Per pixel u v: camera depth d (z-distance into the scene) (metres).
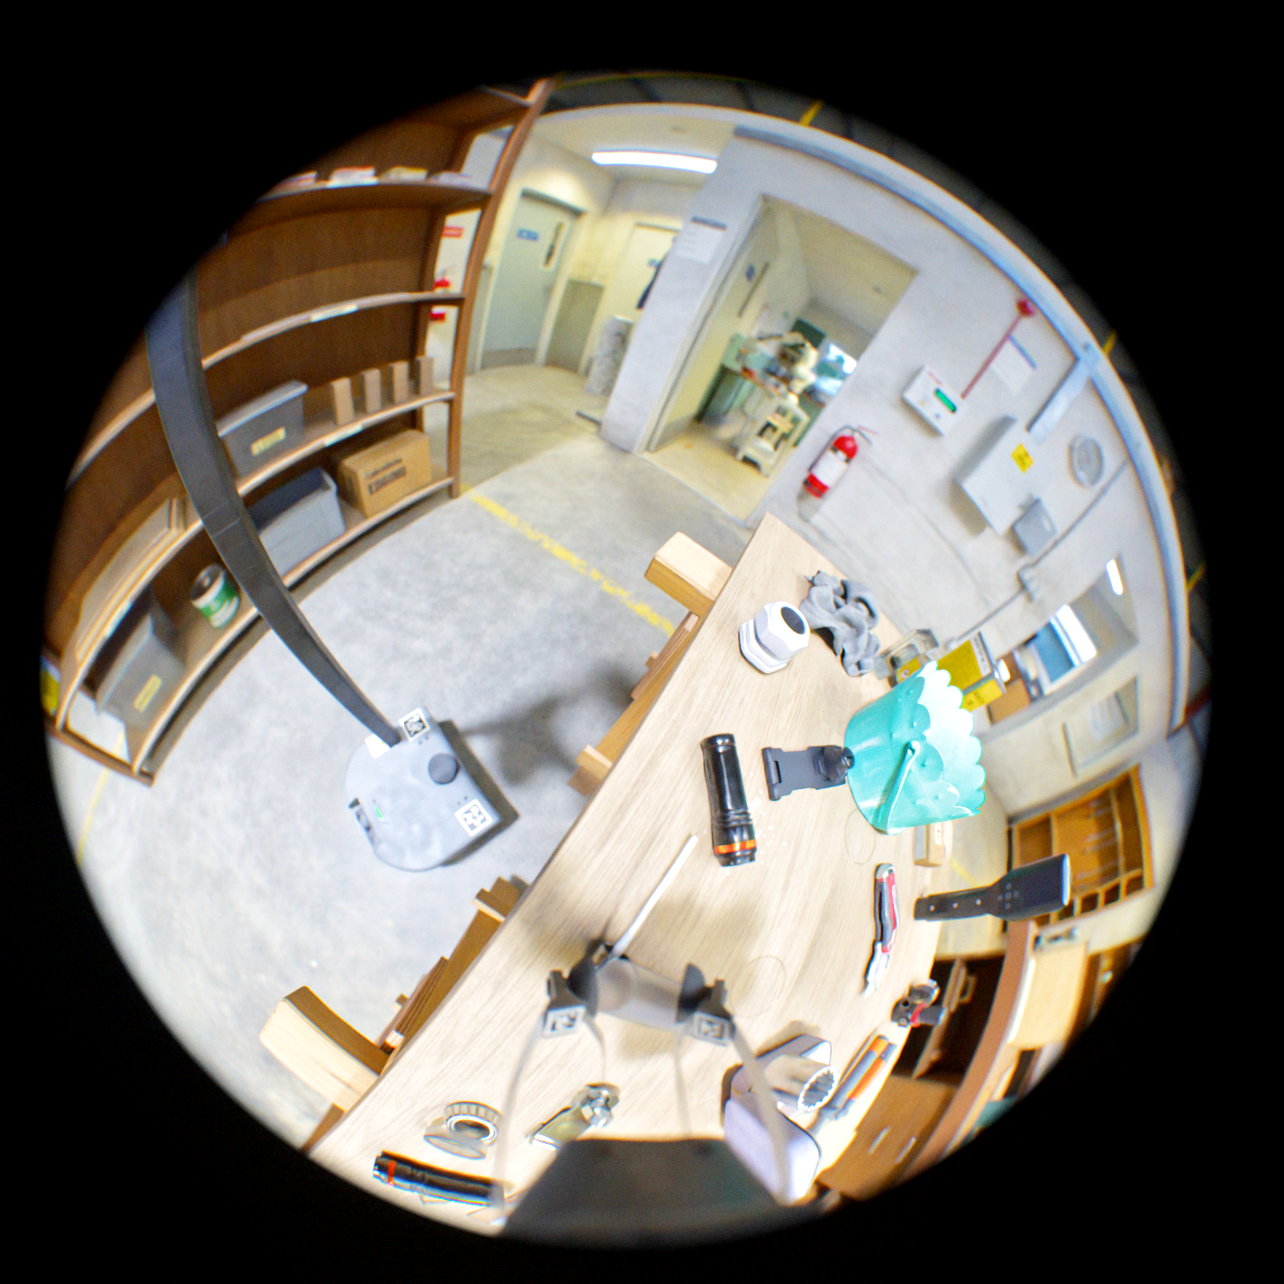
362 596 0.928
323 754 0.661
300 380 0.464
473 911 0.629
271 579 0.197
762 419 2.291
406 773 0.618
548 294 2.026
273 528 0.583
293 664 0.723
